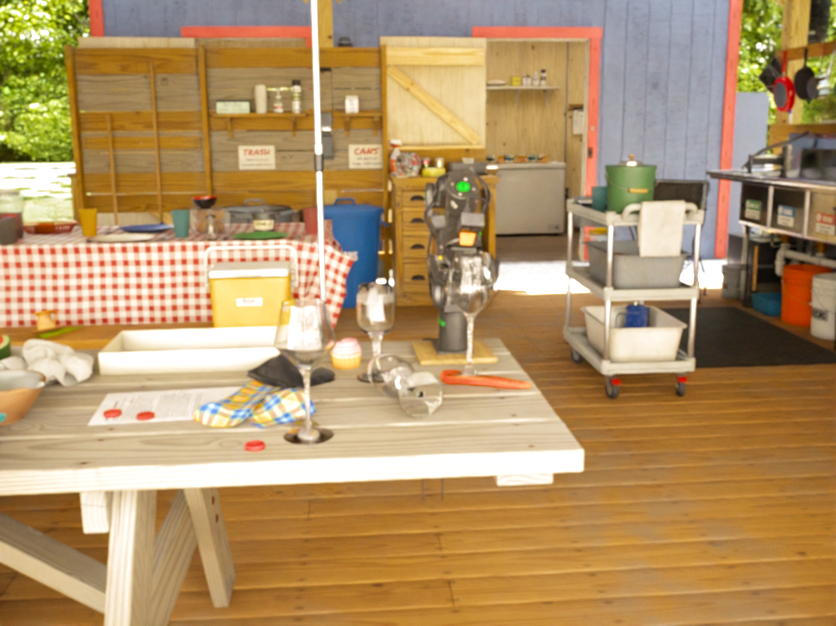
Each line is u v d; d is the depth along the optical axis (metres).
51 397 1.563
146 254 3.645
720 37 7.729
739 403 3.882
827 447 3.332
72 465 1.241
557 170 9.930
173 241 3.801
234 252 3.676
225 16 7.327
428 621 2.171
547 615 2.193
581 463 1.295
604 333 3.886
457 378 1.609
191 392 1.587
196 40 7.384
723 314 5.725
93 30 7.239
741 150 8.206
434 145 7.589
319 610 2.224
